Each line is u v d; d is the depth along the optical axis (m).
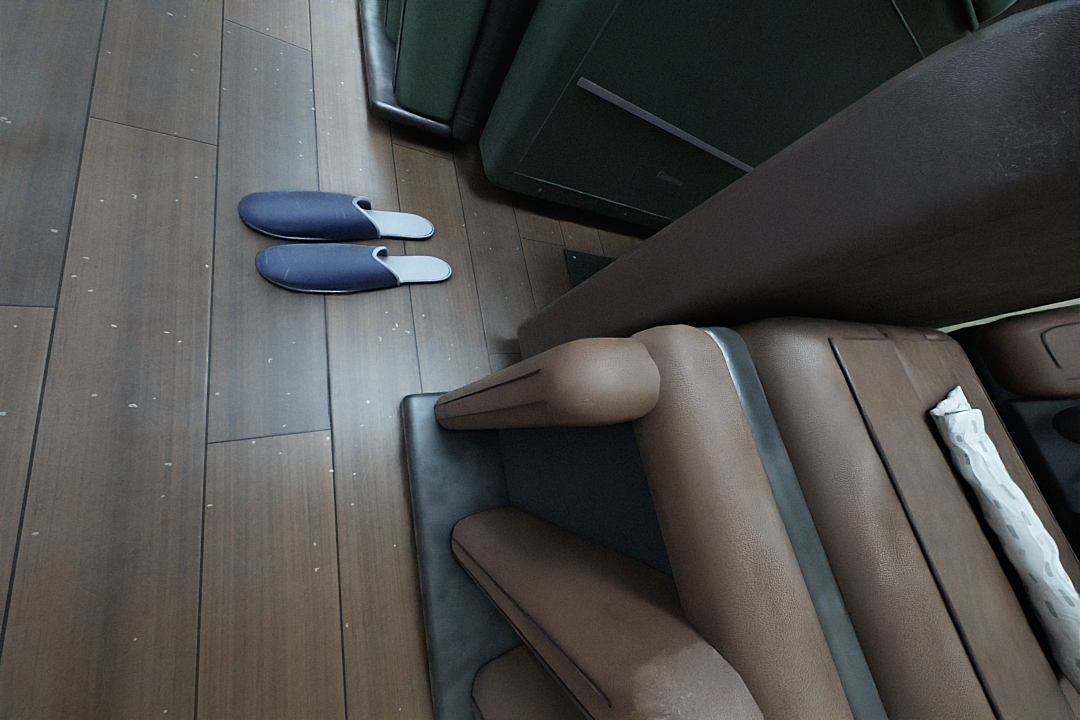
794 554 0.167
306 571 0.381
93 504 0.322
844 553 0.204
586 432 0.296
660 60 0.440
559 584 0.228
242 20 0.556
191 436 0.370
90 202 0.390
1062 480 0.439
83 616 0.299
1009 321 0.450
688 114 0.531
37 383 0.328
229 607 0.344
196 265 0.421
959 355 0.437
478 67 0.519
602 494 0.282
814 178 0.187
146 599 0.320
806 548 0.181
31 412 0.321
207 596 0.339
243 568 0.358
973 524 0.253
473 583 0.401
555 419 0.191
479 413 0.278
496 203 0.709
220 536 0.357
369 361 0.485
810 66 0.475
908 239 0.165
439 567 0.389
